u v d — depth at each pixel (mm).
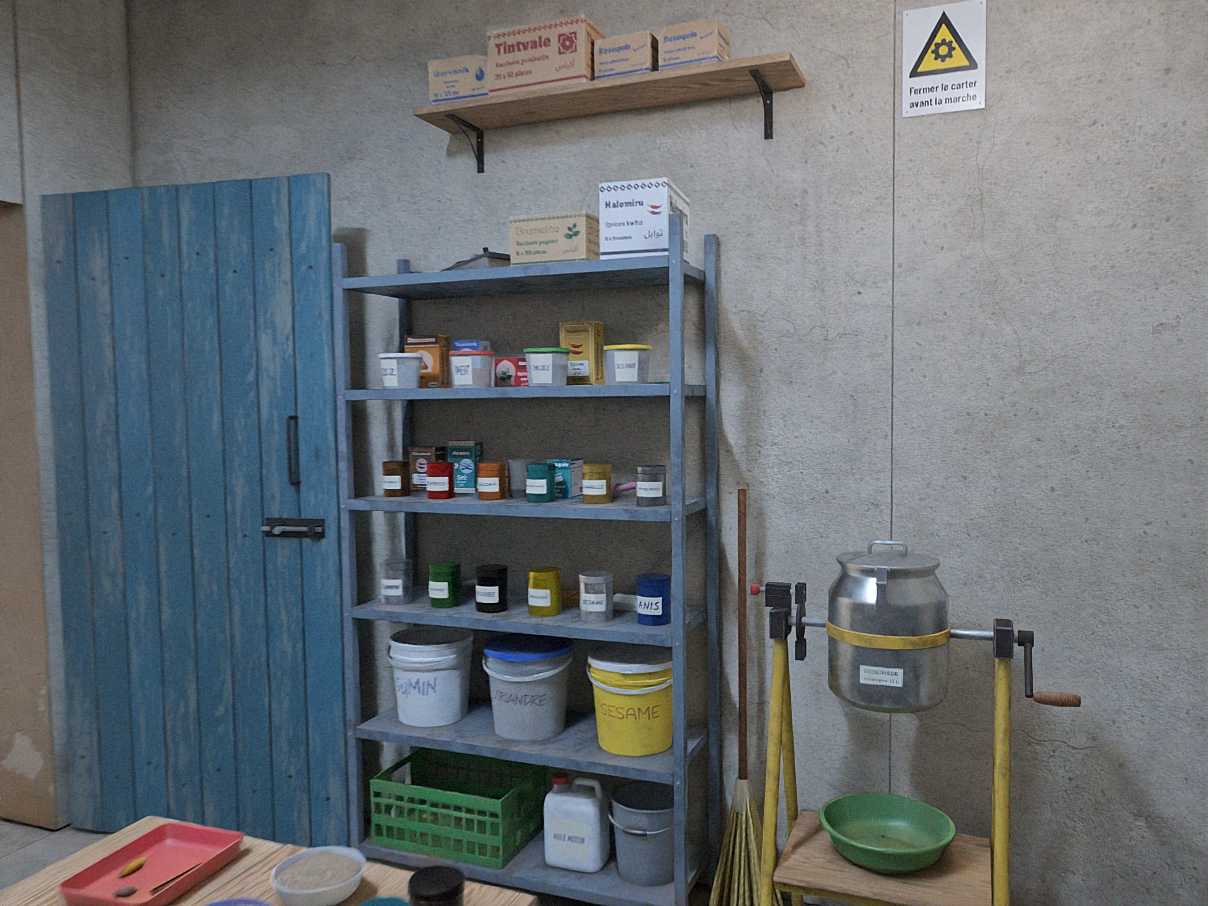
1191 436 2217
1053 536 2343
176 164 3333
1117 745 2319
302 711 2890
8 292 3067
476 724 2761
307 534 2842
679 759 2372
